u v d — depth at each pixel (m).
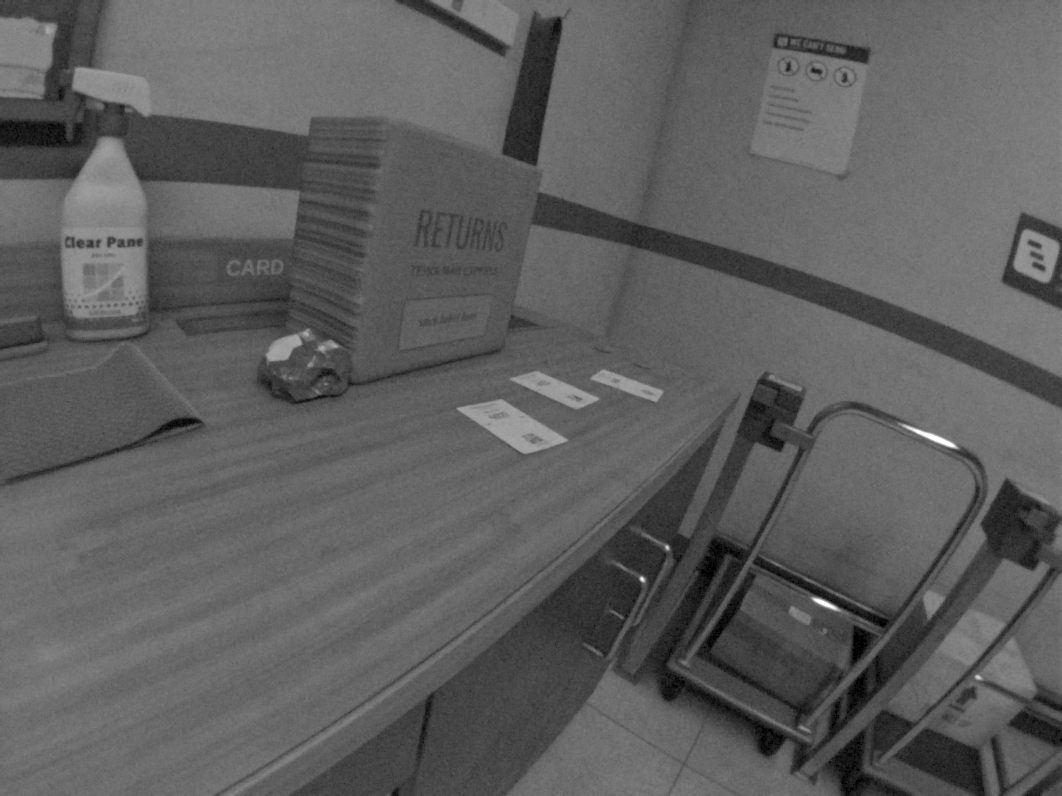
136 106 0.323
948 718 0.753
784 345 1.309
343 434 0.343
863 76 0.998
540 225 1.100
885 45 0.933
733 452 0.883
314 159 0.395
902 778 0.667
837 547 1.276
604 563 0.404
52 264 0.368
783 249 1.261
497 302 0.573
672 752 0.901
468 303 0.523
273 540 0.225
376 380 0.445
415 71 0.666
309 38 0.512
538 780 0.803
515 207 0.528
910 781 0.656
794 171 1.192
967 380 0.987
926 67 0.881
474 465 0.346
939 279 0.999
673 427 0.504
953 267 0.968
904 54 0.908
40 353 0.320
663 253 1.492
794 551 1.366
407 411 0.403
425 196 0.405
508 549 0.266
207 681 0.141
